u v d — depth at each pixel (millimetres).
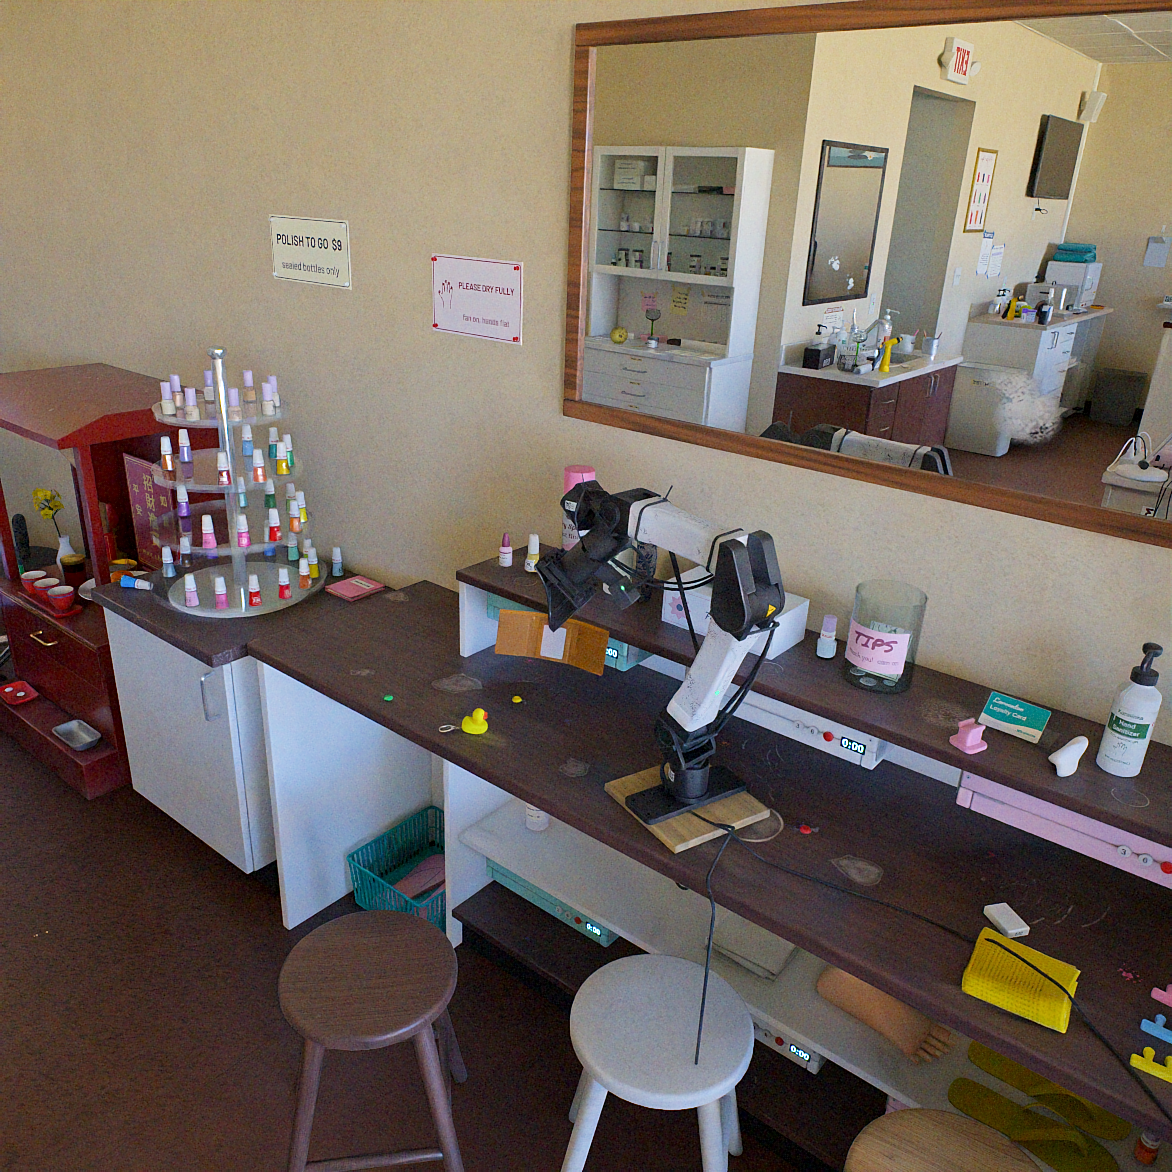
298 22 2116
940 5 1305
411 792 2519
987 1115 1546
